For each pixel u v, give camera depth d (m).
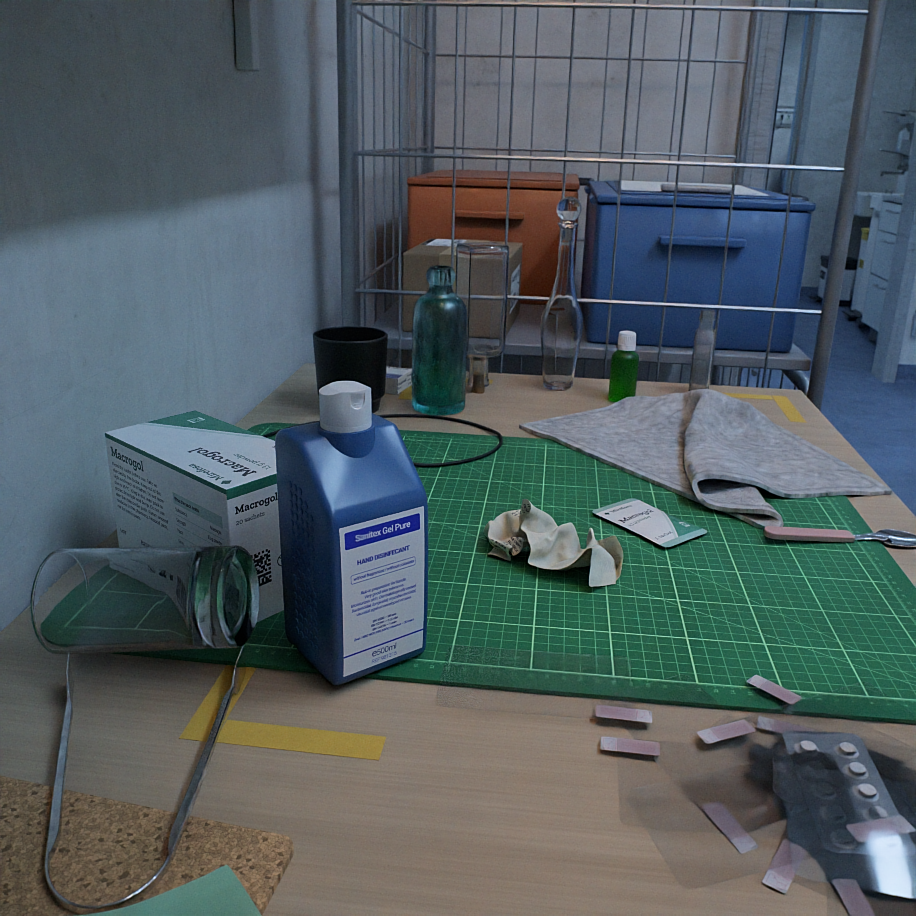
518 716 0.489
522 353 1.275
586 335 1.296
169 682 0.510
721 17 1.828
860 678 0.525
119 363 0.715
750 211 1.197
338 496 0.471
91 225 0.657
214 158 0.882
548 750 0.463
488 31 1.891
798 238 1.202
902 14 6.145
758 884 0.380
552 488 0.799
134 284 0.732
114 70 0.674
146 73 0.726
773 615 0.593
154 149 0.751
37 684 0.504
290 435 0.488
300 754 0.455
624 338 1.048
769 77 1.843
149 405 0.775
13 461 0.579
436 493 0.781
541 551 0.642
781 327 1.246
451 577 0.634
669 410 0.993
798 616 0.593
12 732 0.463
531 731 0.477
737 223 1.204
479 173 1.696
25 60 0.560
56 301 0.617
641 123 1.919
